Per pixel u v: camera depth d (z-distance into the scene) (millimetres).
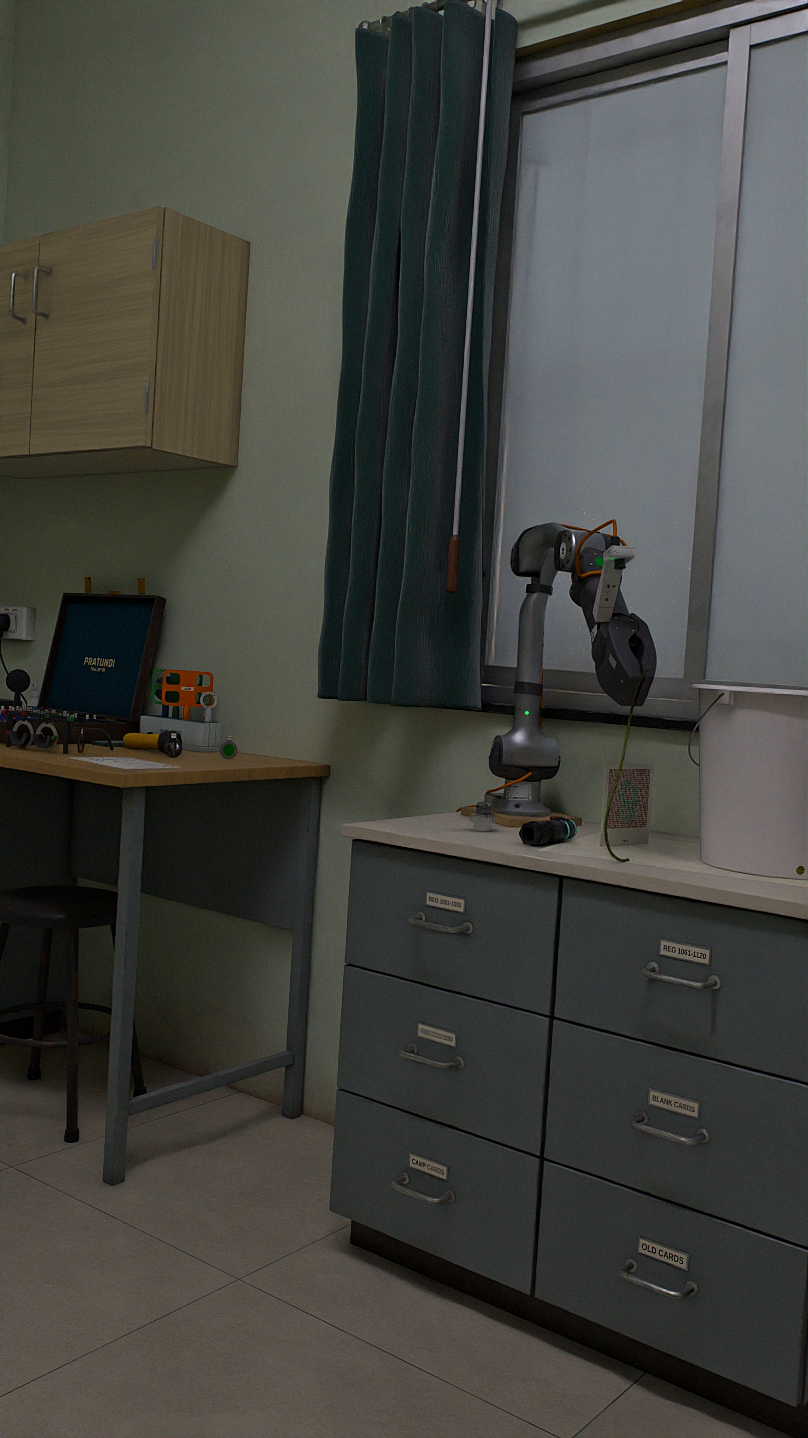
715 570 2208
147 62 3051
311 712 2718
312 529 2719
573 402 2419
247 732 2835
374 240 2410
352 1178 2067
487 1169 1905
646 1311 1743
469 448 2421
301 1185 2367
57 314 2824
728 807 1815
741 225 2181
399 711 2572
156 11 3032
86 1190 2288
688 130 2277
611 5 2282
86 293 2762
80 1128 2574
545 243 2459
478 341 2413
